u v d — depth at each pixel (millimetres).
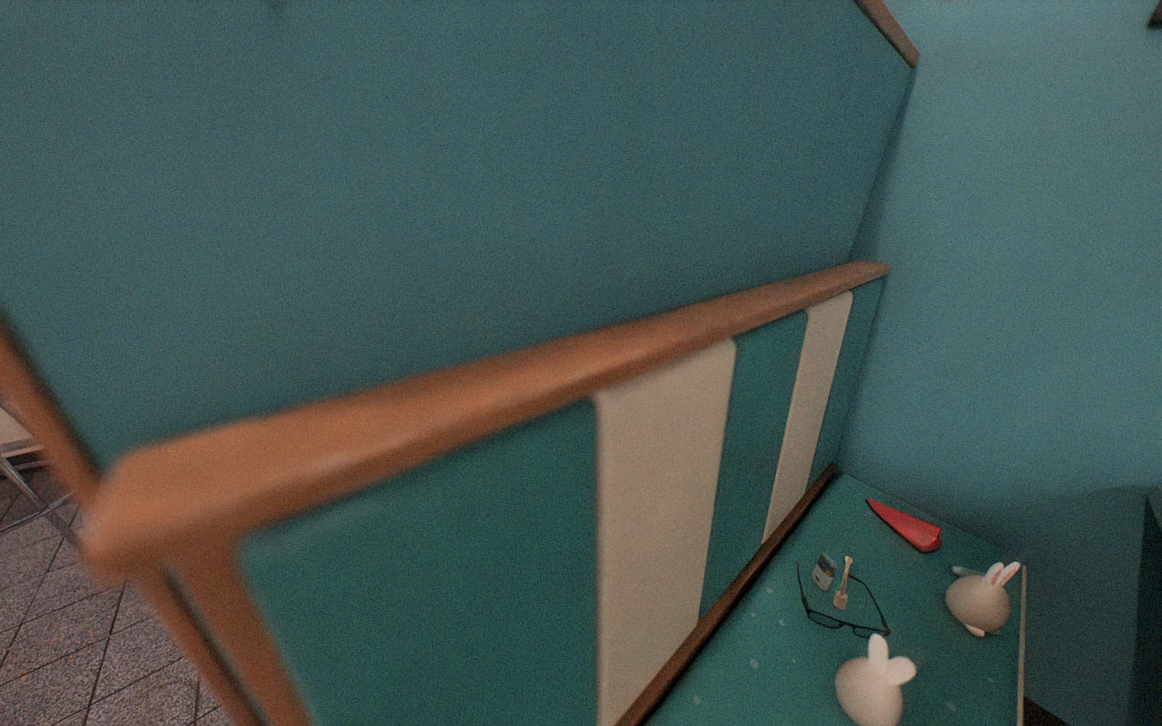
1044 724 905
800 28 485
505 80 268
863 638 670
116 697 930
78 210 167
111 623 1083
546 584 335
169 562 158
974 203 795
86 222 170
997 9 713
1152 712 774
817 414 828
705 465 498
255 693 245
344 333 255
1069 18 657
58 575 1206
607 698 486
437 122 249
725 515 601
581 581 371
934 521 927
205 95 180
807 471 909
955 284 846
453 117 254
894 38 679
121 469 177
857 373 1001
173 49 169
